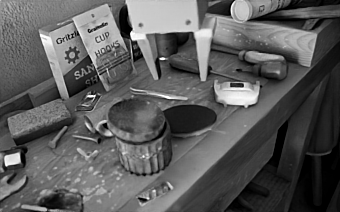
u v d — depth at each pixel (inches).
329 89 40.04
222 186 18.66
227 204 21.02
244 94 19.44
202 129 17.99
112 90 24.48
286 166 35.03
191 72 24.29
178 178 15.92
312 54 21.88
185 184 15.52
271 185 35.78
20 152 18.14
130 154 15.63
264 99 20.21
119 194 15.71
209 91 22.07
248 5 23.42
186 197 15.58
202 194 16.92
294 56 23.04
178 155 17.28
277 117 21.08
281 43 23.32
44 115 21.00
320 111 41.86
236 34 26.04
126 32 27.45
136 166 16.03
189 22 12.82
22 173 18.23
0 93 26.97
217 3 30.11
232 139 17.61
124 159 16.34
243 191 35.80
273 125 21.13
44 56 28.59
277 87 21.10
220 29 27.04
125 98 23.17
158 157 15.79
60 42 22.47
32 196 16.58
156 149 15.36
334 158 53.21
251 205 33.15
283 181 35.93
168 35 25.96
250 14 23.77
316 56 22.70
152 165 15.96
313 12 23.24
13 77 27.22
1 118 25.68
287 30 22.41
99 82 25.95
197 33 13.76
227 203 20.93
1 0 23.91
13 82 27.42
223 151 16.95
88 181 16.81
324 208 48.64
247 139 18.52
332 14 22.08
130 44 27.56
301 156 33.22
